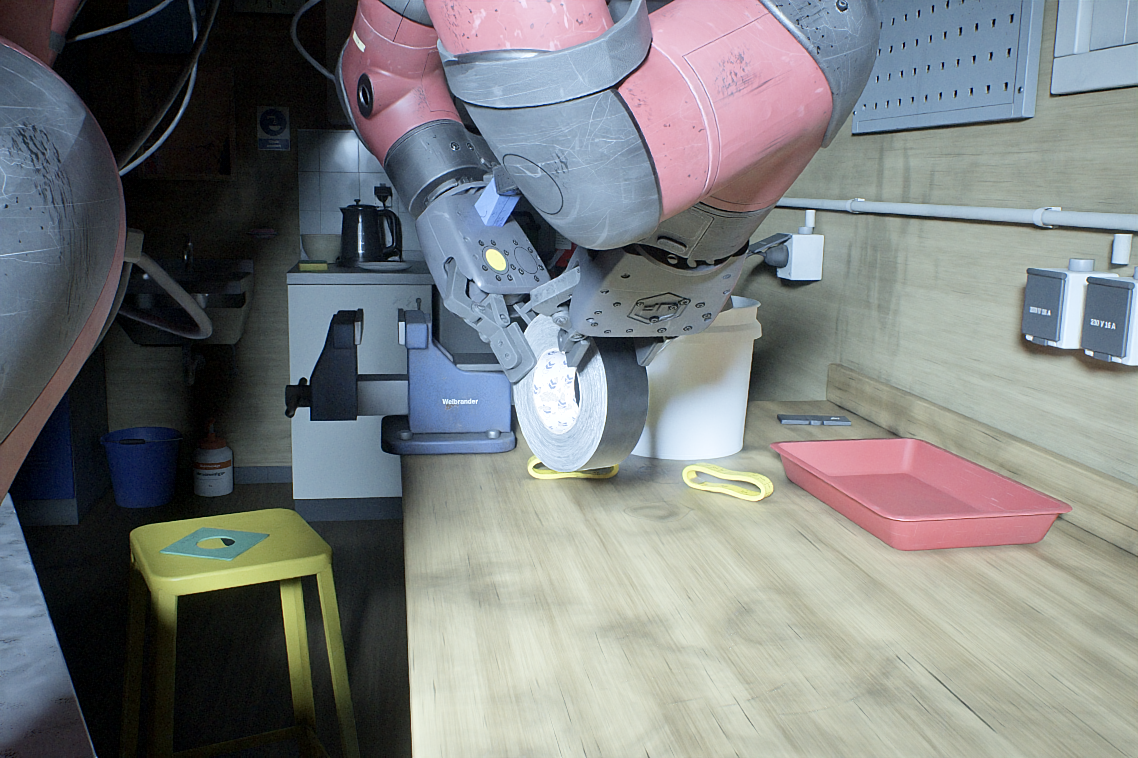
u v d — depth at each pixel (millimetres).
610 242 463
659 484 1218
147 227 4069
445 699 703
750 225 593
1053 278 1073
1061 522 1104
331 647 1652
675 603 873
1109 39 1079
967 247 1350
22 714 664
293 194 4130
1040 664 771
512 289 904
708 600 880
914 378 1491
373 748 2317
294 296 3631
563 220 459
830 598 889
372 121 945
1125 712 701
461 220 904
